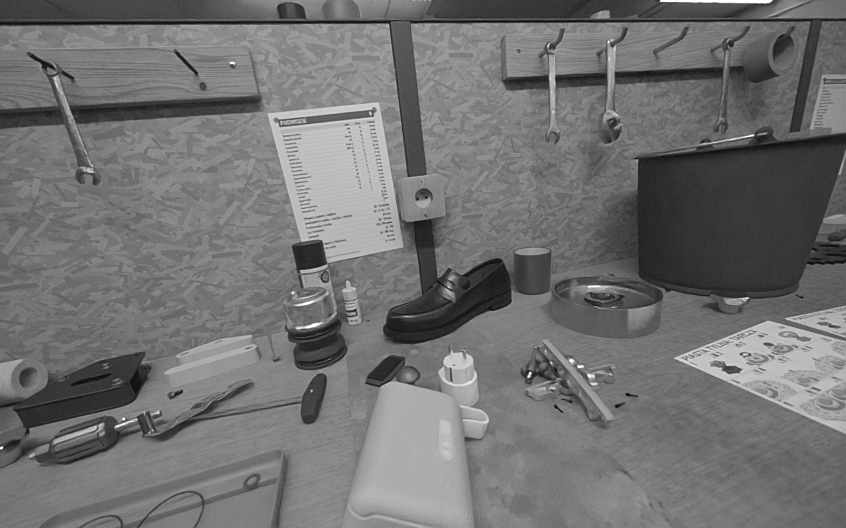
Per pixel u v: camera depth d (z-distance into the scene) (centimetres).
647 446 29.9
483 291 61.1
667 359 42.1
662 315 53.7
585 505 25.3
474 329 56.7
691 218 56.3
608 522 23.9
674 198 57.7
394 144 64.0
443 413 29.0
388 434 25.1
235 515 27.9
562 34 58.9
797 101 89.9
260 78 55.4
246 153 57.5
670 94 78.5
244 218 60.0
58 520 28.6
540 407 36.2
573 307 51.1
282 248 63.0
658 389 36.9
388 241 68.3
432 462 23.6
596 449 30.1
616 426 32.6
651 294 53.6
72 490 33.0
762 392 34.5
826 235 82.9
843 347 40.1
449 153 67.4
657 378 38.8
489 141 69.1
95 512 29.3
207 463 34.4
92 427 37.2
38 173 50.6
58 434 36.3
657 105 78.3
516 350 48.6
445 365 37.3
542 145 72.6
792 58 76.1
